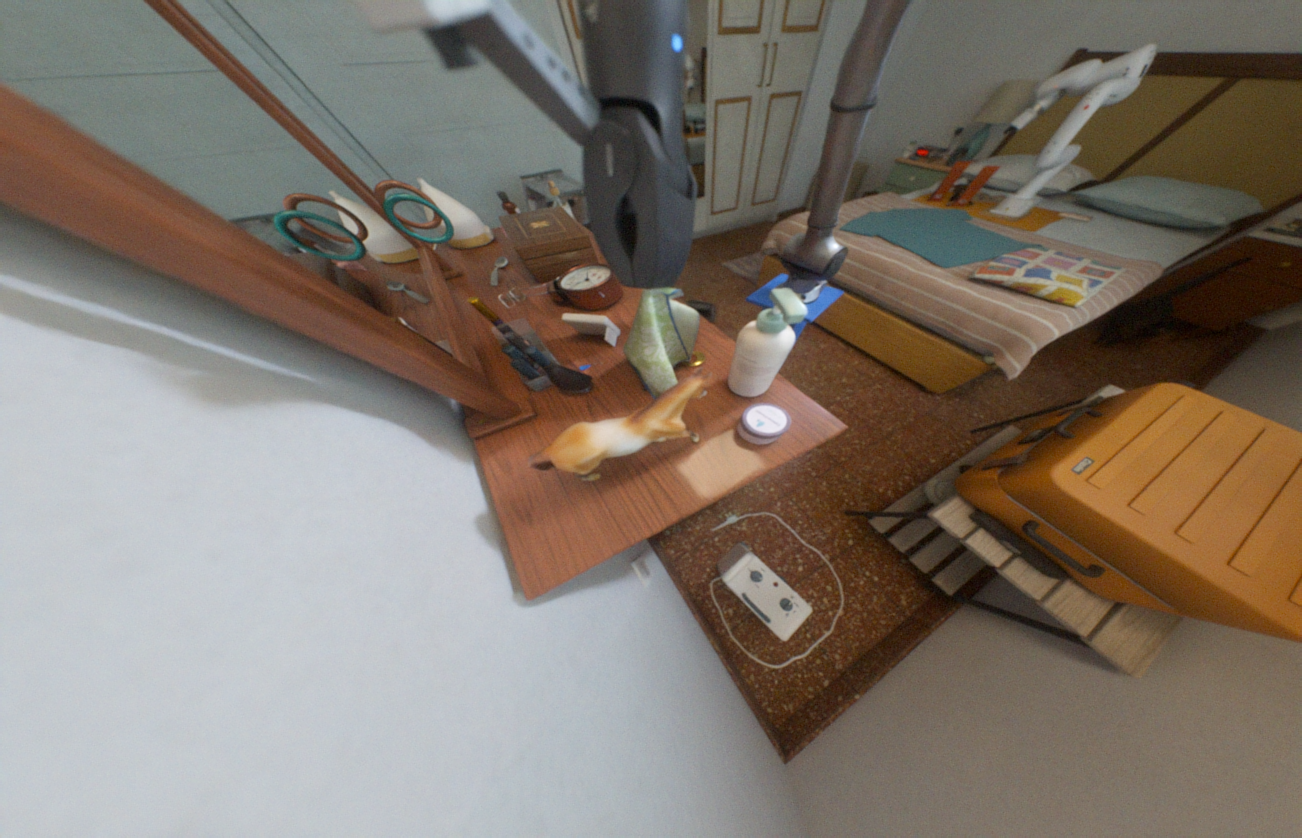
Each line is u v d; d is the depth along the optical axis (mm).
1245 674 400
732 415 378
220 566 130
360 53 930
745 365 315
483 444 358
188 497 136
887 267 1101
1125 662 449
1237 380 1130
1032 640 591
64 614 95
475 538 276
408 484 250
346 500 197
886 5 218
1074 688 482
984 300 934
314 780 115
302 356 243
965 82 1694
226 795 98
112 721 91
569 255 560
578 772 211
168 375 159
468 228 657
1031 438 594
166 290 187
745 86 1583
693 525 982
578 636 311
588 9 140
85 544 106
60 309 140
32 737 81
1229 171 1256
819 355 1485
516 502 312
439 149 1189
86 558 105
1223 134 1221
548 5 1066
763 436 309
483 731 176
